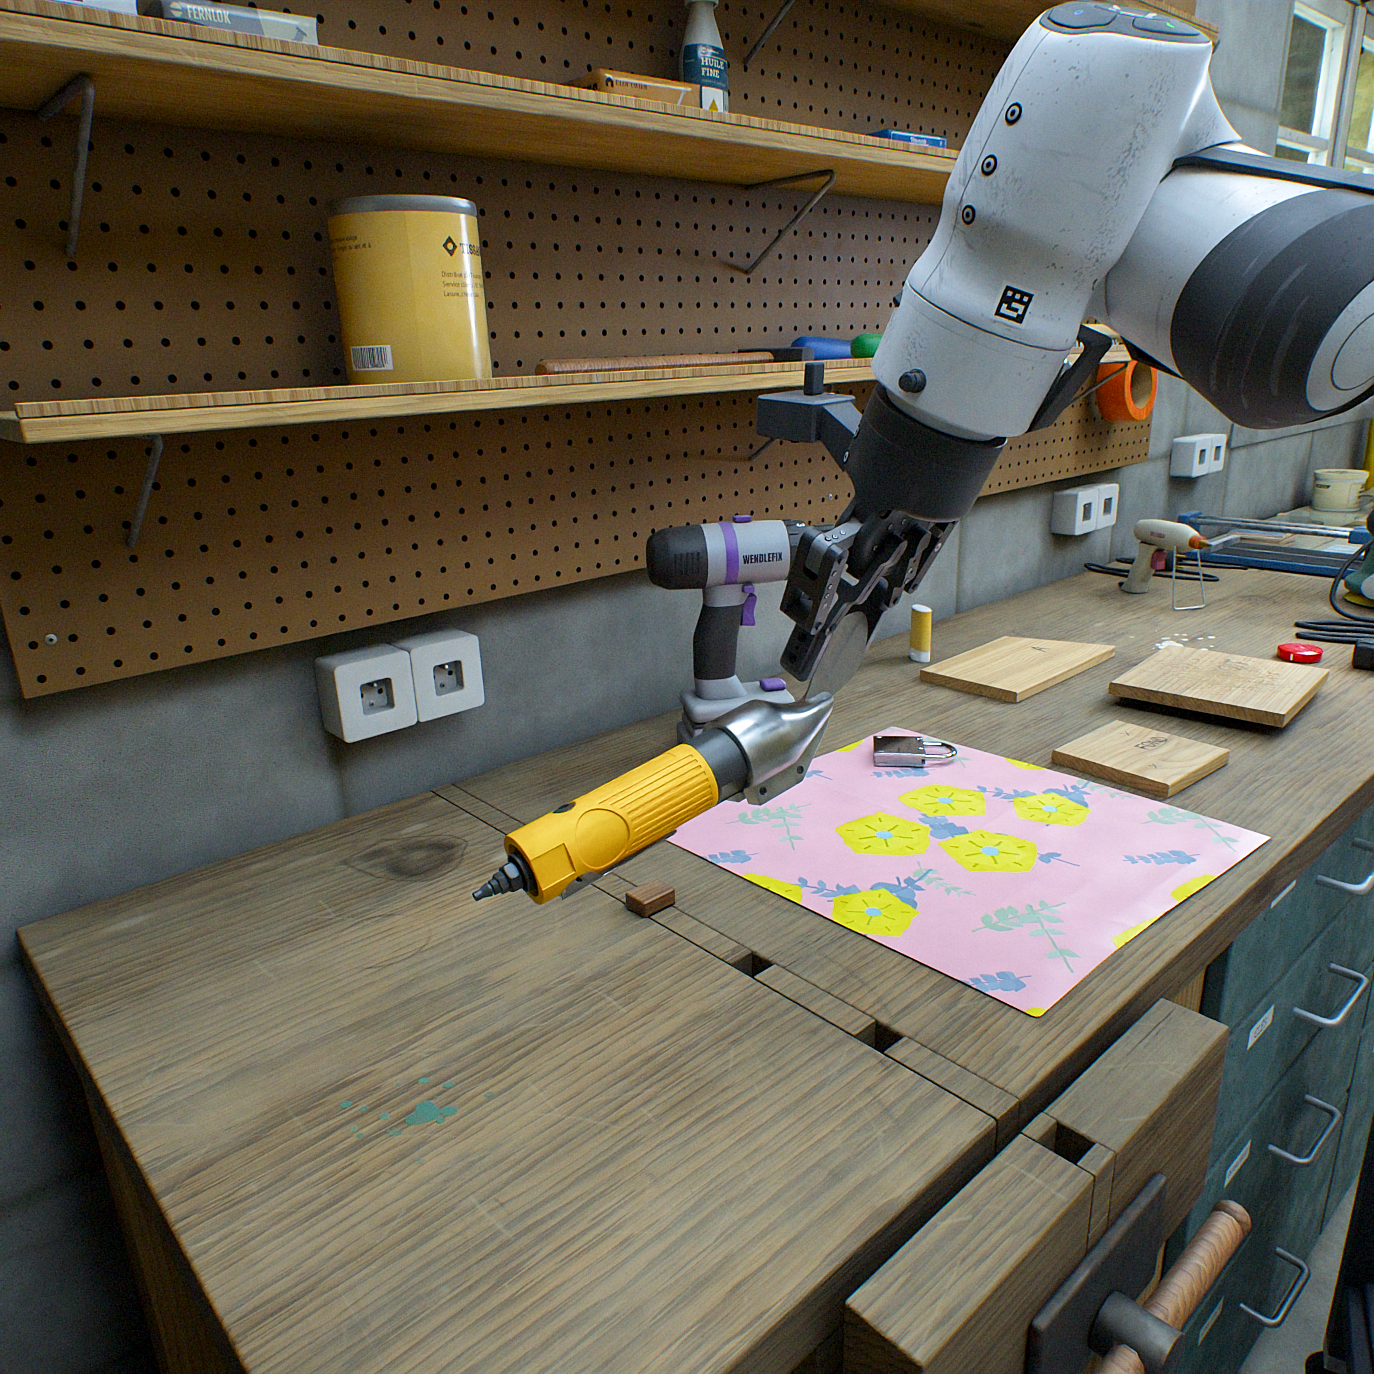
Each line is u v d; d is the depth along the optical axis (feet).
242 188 2.484
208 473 2.570
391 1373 1.415
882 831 2.916
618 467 3.433
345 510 2.829
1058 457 5.362
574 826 1.700
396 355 2.427
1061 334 1.562
